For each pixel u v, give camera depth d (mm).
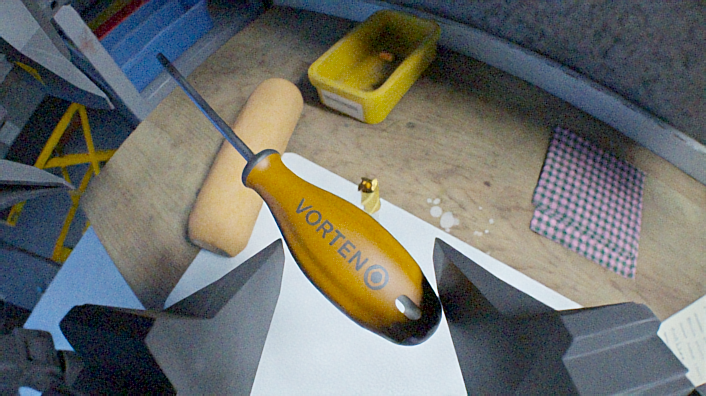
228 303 78
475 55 447
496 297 78
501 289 82
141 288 344
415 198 357
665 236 282
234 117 456
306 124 427
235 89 488
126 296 413
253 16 658
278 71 492
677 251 270
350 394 266
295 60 500
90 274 440
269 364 287
